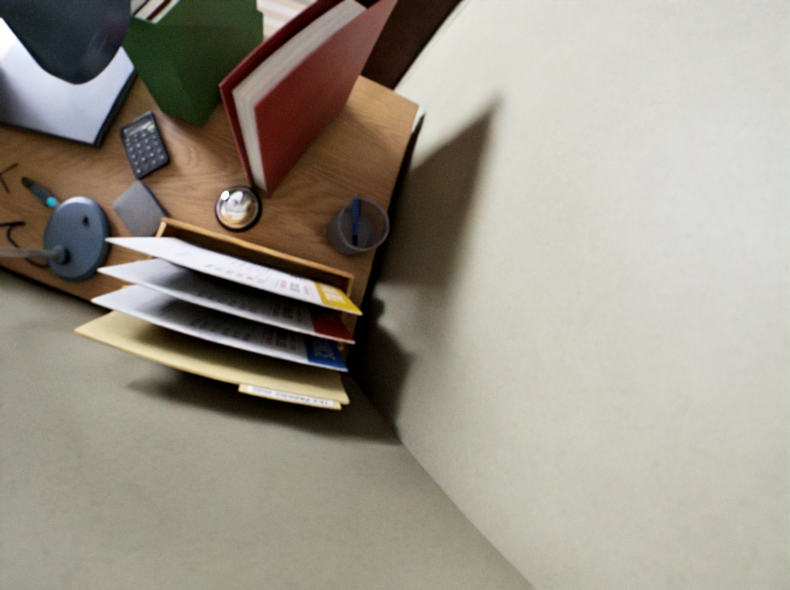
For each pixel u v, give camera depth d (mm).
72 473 85
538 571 110
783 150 58
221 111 412
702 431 75
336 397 275
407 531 153
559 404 152
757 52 61
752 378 62
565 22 212
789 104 52
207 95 356
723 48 77
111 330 203
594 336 145
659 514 75
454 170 376
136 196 339
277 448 216
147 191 347
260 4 1023
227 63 353
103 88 294
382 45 871
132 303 223
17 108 220
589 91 179
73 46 117
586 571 88
